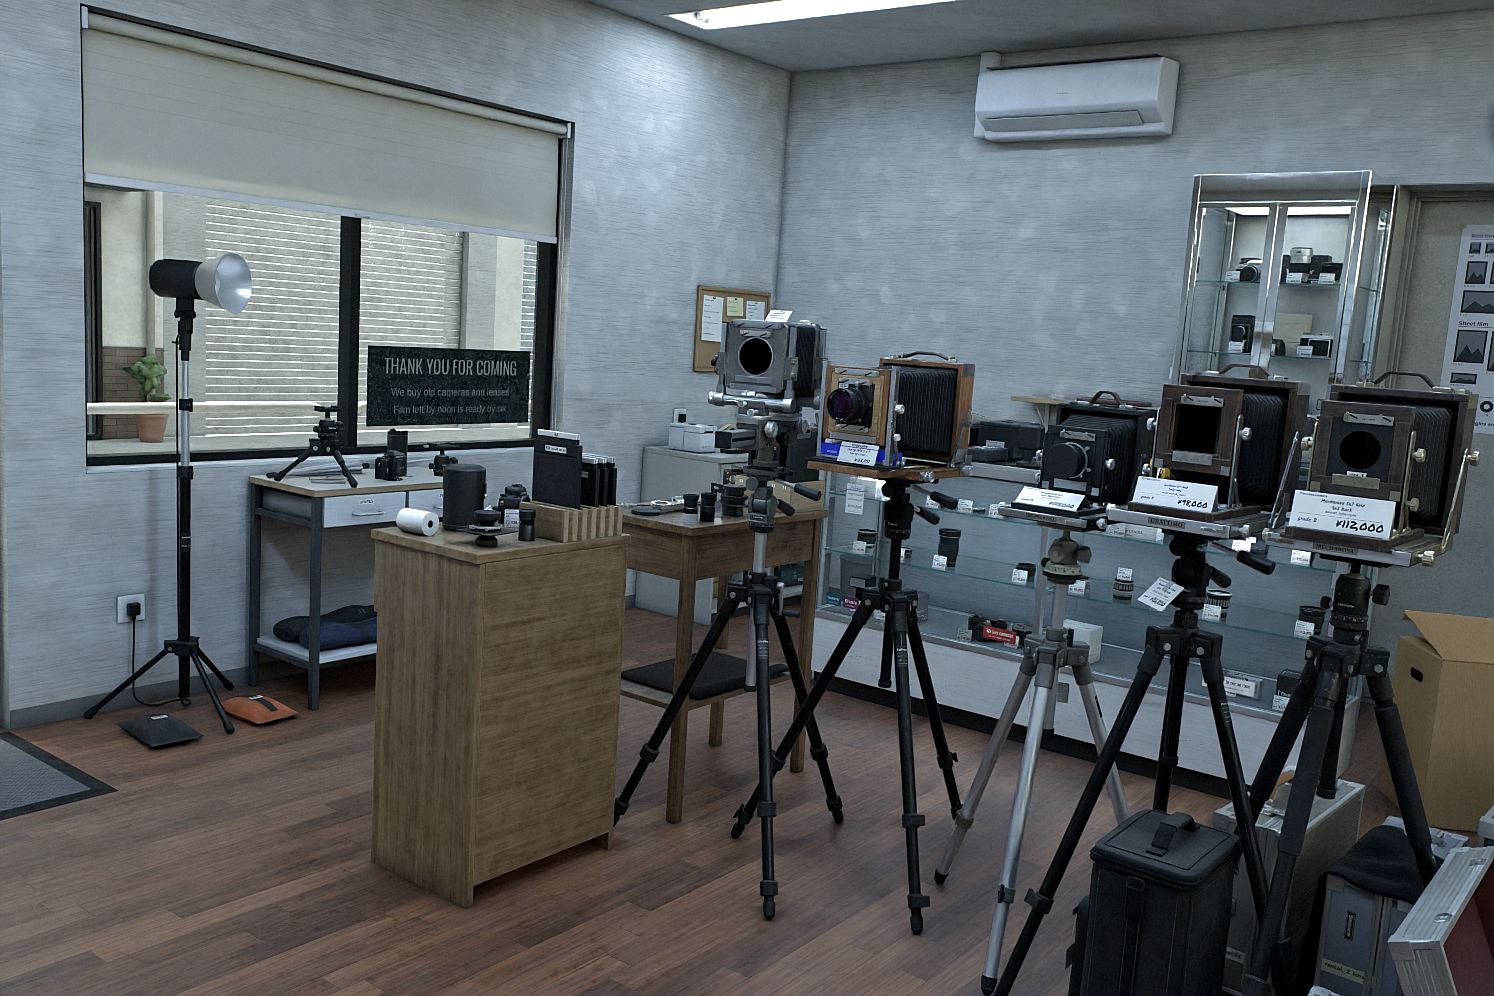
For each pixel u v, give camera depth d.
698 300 5.882
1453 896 2.039
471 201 4.846
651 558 3.319
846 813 3.484
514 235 5.026
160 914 2.678
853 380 2.814
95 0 3.628
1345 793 2.792
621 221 5.427
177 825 3.127
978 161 5.641
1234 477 2.286
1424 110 4.565
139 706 3.997
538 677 2.859
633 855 3.119
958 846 3.018
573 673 2.949
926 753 4.035
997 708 4.220
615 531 3.005
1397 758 2.211
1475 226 4.719
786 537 3.571
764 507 3.029
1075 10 4.760
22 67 3.502
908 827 2.857
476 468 2.920
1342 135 4.734
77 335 3.710
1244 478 2.338
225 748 3.675
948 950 2.741
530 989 2.472
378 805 2.956
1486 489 4.757
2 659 3.709
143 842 3.019
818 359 3.047
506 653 2.771
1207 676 2.363
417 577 2.807
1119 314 5.298
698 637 5.341
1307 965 2.455
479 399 5.084
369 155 4.465
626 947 2.660
